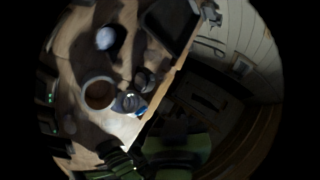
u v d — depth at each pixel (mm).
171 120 114
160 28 218
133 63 229
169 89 2492
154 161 74
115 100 187
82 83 119
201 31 721
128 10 123
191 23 291
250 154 319
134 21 155
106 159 220
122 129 337
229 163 663
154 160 73
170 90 2572
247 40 312
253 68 474
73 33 65
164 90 372
